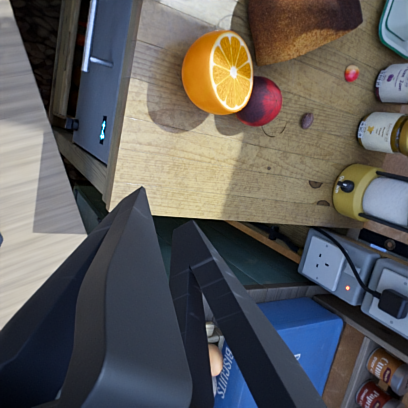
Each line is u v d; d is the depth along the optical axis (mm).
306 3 447
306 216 675
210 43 398
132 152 468
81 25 1098
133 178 479
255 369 94
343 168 689
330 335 679
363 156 708
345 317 688
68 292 87
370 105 675
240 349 99
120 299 61
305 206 666
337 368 874
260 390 91
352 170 671
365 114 675
